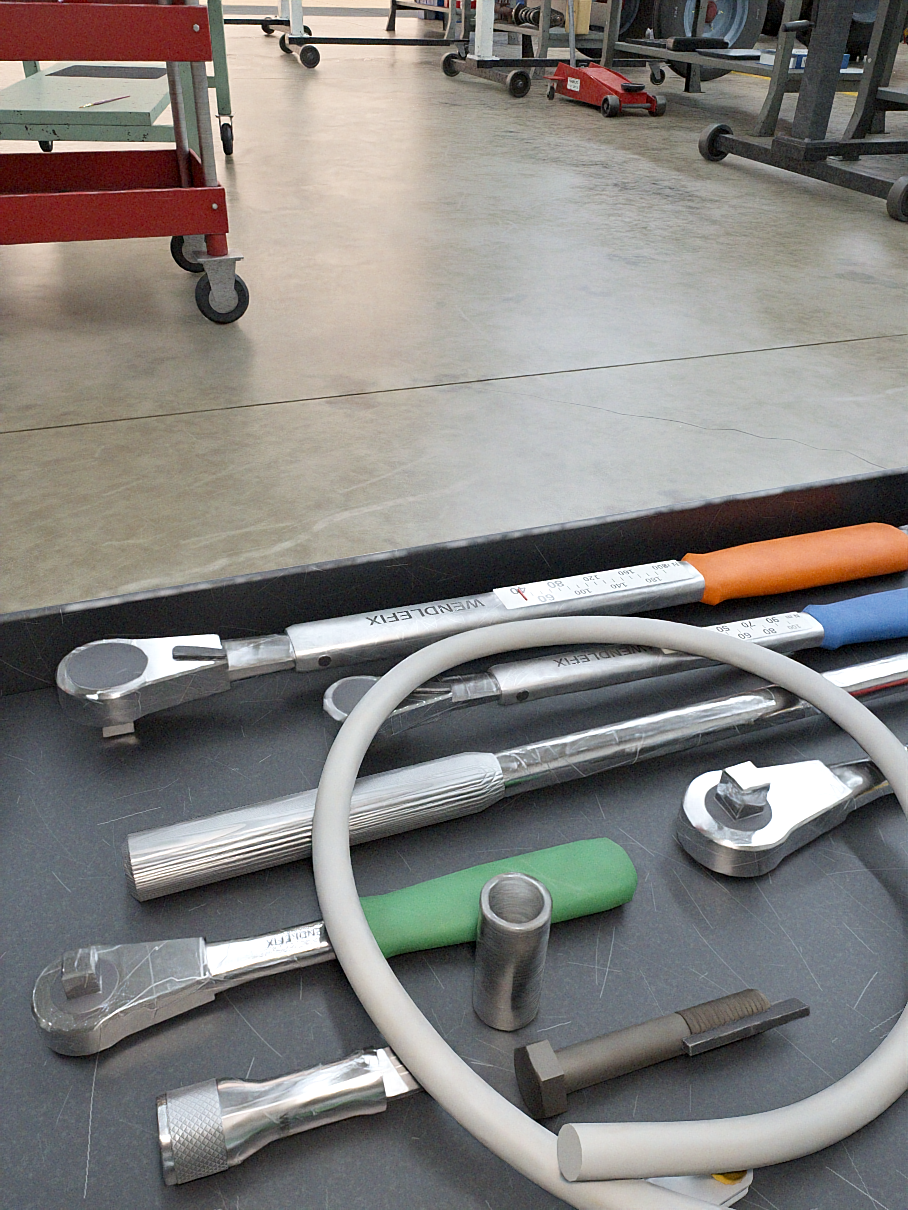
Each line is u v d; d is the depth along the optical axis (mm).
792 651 473
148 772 389
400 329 1833
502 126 4098
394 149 3524
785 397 1607
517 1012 295
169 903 336
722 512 523
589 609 462
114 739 404
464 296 2026
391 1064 274
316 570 449
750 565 494
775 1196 262
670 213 2770
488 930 277
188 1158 250
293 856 343
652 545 517
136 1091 281
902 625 470
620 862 337
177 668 394
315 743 406
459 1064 263
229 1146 253
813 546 514
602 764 383
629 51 5030
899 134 4294
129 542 1148
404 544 1165
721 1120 255
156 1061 288
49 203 1601
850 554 513
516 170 3254
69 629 420
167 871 327
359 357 1699
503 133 3934
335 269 2165
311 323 1846
